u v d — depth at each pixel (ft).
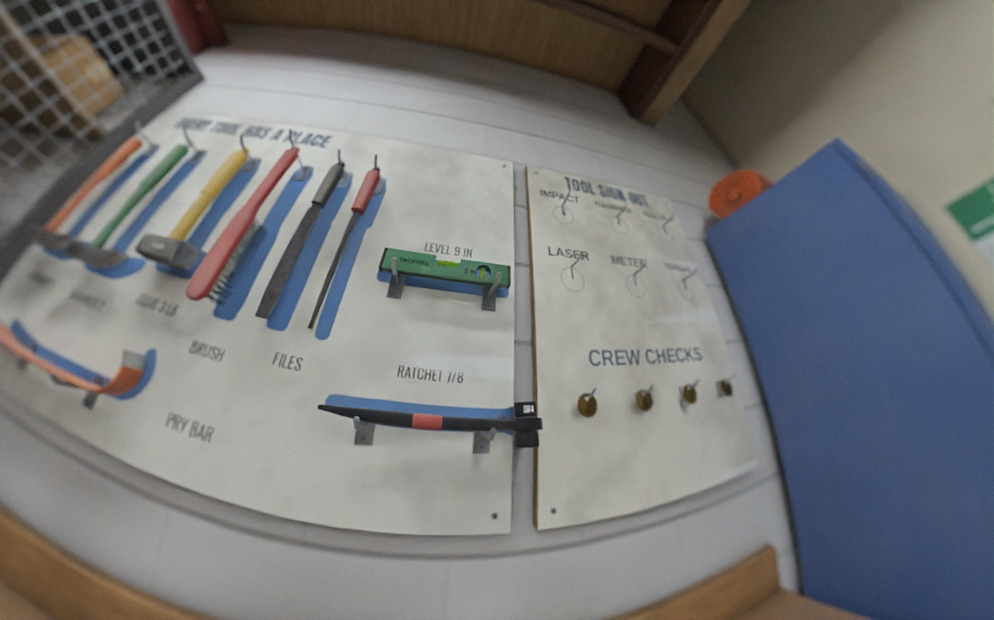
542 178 2.182
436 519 0.814
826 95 2.287
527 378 1.307
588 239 1.895
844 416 0.872
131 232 1.107
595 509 0.918
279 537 0.662
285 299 1.198
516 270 1.688
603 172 2.561
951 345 0.491
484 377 1.214
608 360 1.384
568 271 1.691
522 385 1.281
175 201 1.307
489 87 3.096
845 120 2.076
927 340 0.597
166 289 1.025
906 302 0.730
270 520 0.690
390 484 0.862
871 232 0.958
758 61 3.274
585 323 1.496
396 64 3.003
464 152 2.159
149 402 0.733
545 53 3.657
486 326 1.370
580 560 0.811
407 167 1.922
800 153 2.663
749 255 1.786
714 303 1.883
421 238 1.600
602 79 3.911
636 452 1.099
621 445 1.113
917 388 0.581
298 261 1.330
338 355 1.119
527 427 0.967
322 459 0.853
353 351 1.148
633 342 1.479
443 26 3.399
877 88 1.687
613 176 2.564
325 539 0.708
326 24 3.311
